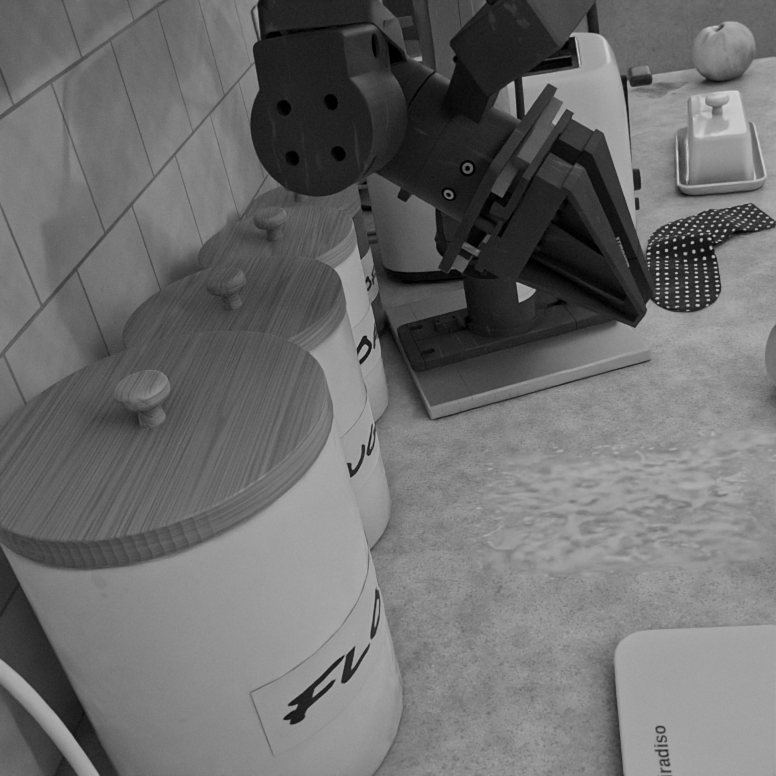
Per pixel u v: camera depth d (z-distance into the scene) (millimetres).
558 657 582
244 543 425
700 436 733
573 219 521
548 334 868
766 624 575
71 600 430
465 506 715
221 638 440
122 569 414
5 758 532
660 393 789
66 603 434
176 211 827
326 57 436
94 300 675
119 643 438
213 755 474
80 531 411
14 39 606
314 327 599
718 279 923
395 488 748
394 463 775
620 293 537
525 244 516
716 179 1088
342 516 480
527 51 451
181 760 477
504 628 609
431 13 736
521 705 558
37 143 621
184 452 447
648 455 726
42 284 612
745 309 873
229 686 454
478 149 505
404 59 497
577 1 469
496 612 622
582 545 658
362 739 519
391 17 496
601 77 909
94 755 584
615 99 921
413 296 1014
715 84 1400
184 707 457
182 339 544
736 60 1367
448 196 519
